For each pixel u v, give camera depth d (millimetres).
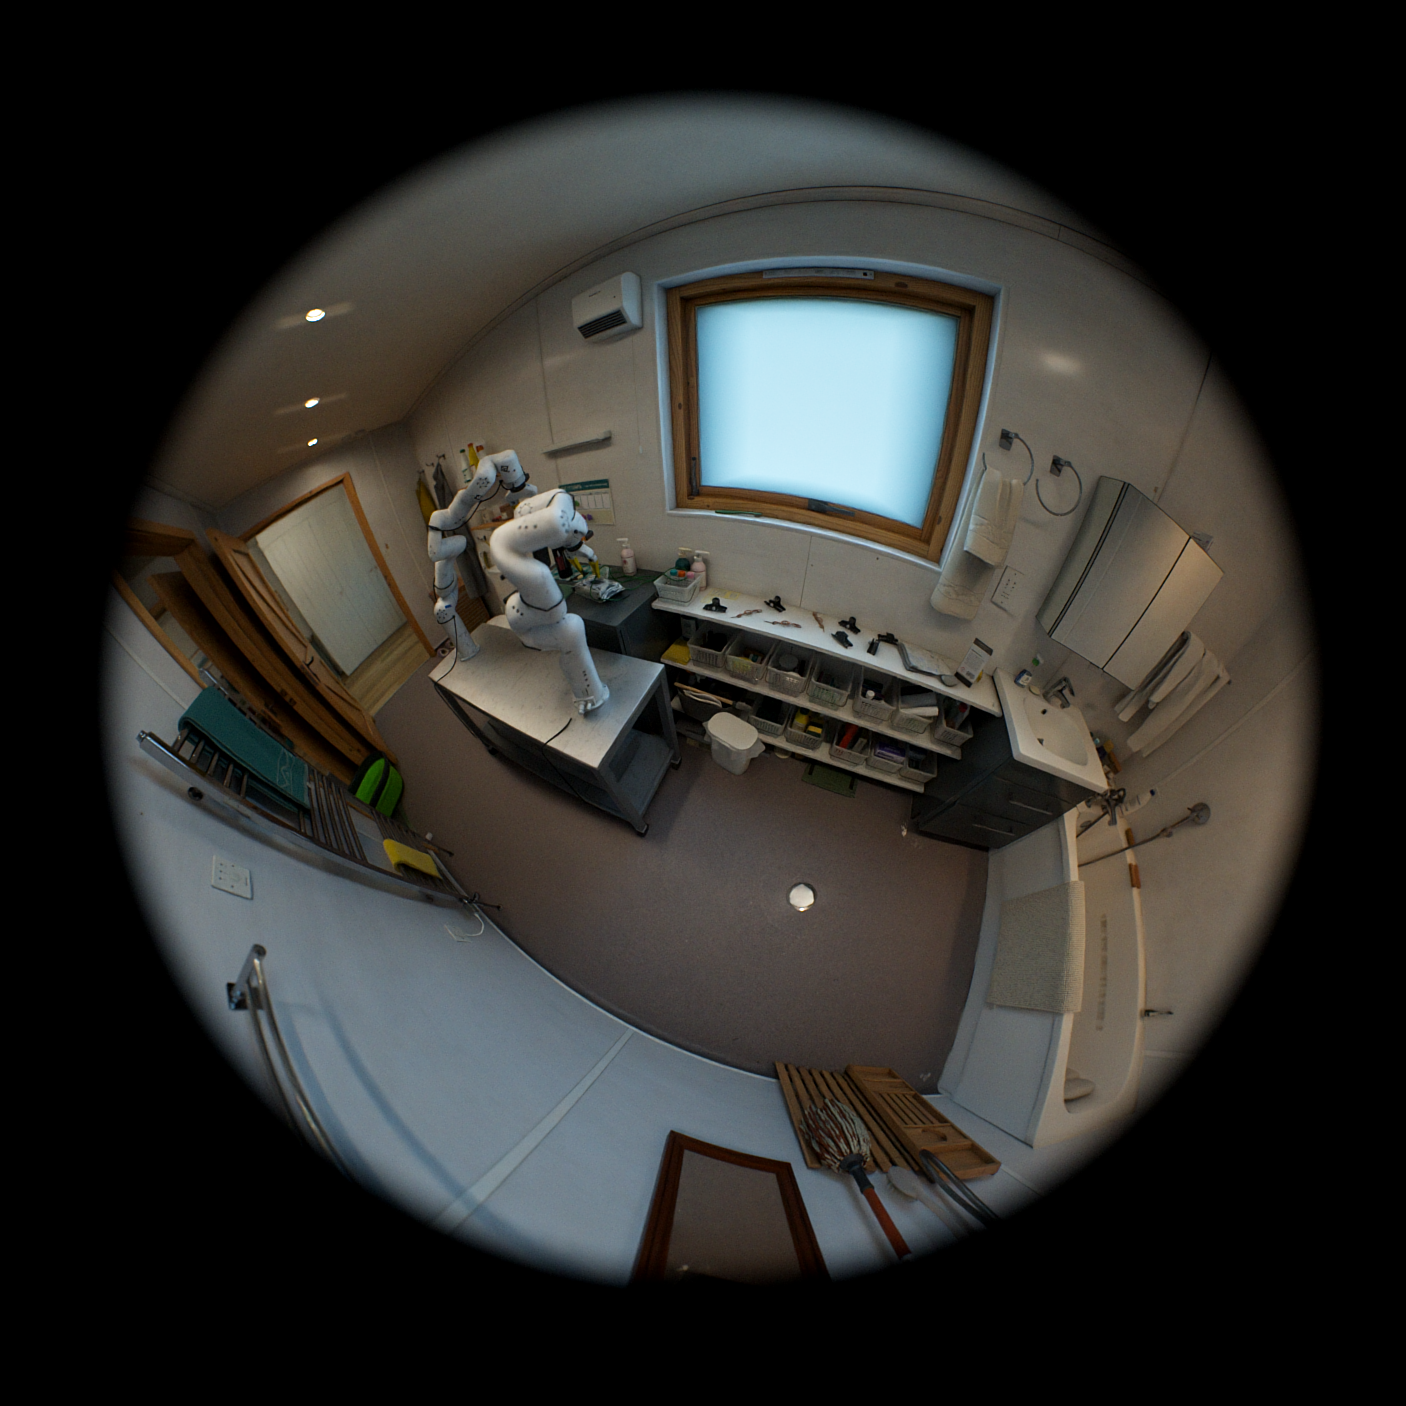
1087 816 599
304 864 213
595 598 1148
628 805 1033
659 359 612
